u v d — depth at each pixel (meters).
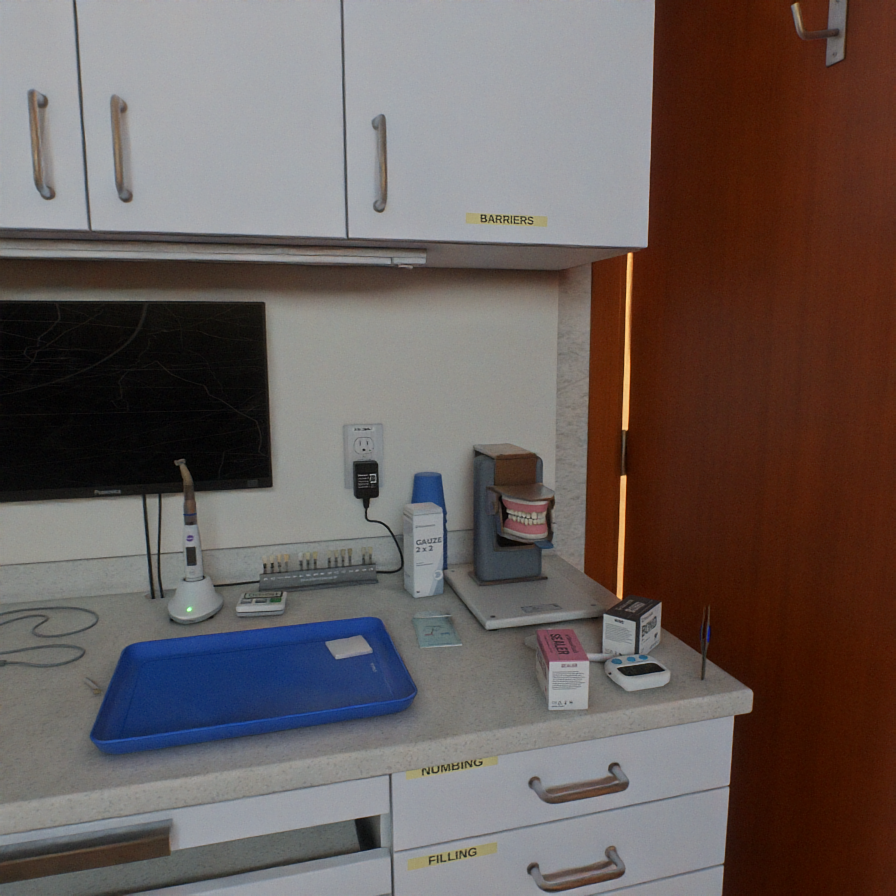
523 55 0.909
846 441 0.840
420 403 1.255
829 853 0.888
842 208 0.830
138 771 0.671
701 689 0.825
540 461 1.135
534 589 1.114
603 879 0.785
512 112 0.915
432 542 1.125
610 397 1.361
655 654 0.919
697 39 1.098
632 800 0.828
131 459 1.082
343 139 0.866
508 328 1.278
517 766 0.779
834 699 0.873
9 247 0.843
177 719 0.759
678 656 0.913
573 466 1.368
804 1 0.873
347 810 0.733
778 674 0.974
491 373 1.282
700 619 1.156
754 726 1.029
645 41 0.949
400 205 0.895
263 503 1.207
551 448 1.335
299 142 0.852
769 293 0.962
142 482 1.091
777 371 0.953
